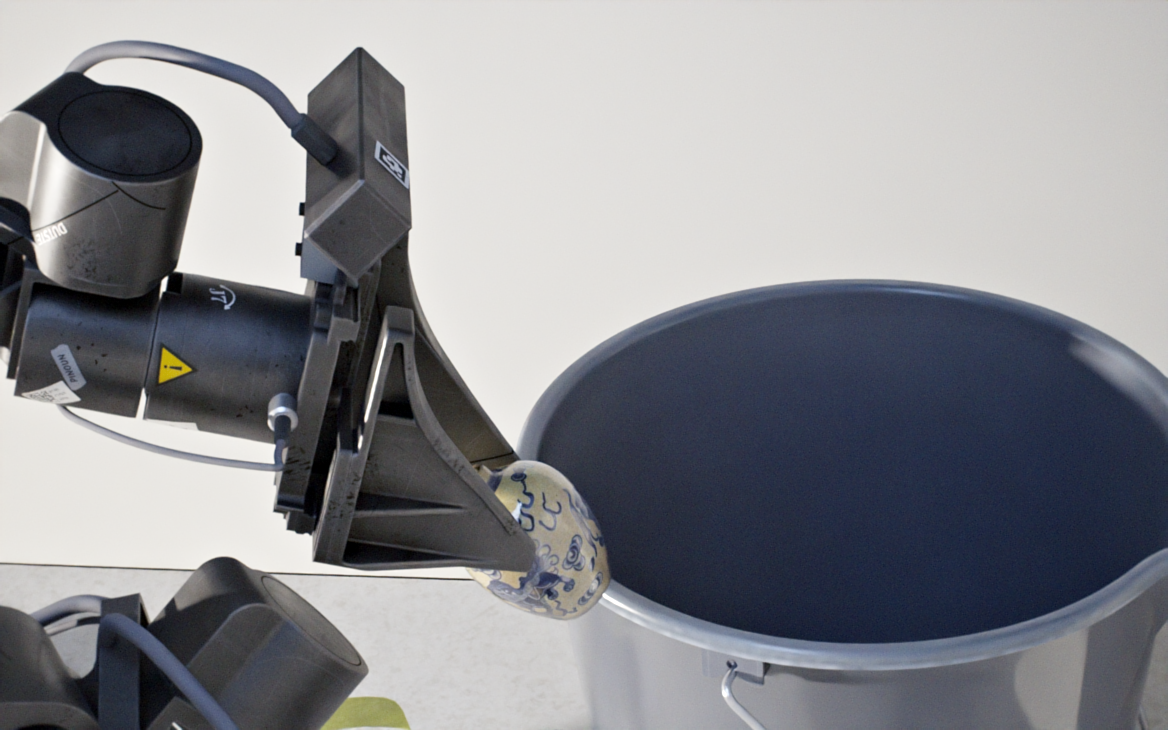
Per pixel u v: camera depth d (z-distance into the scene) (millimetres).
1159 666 1620
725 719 1242
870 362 1453
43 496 1740
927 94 1535
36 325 1072
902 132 1548
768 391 1456
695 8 1528
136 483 1726
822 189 1571
